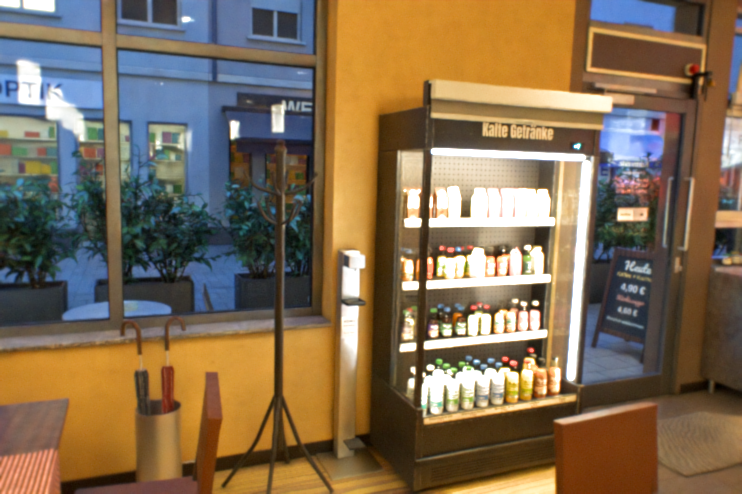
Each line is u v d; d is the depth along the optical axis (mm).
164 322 3064
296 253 5714
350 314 3182
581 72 3695
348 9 3066
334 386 3311
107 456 2884
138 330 2743
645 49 3879
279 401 2847
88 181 5037
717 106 4195
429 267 3197
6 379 2671
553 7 3553
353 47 3102
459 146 2791
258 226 5944
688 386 4445
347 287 3155
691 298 4344
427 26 3250
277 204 2734
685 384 4429
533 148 2957
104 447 2873
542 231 3500
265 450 3193
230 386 3079
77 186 4817
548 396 3338
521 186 3483
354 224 3232
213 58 3008
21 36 2662
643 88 3871
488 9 3384
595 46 3718
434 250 3310
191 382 2997
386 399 3192
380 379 3265
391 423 3138
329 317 3276
